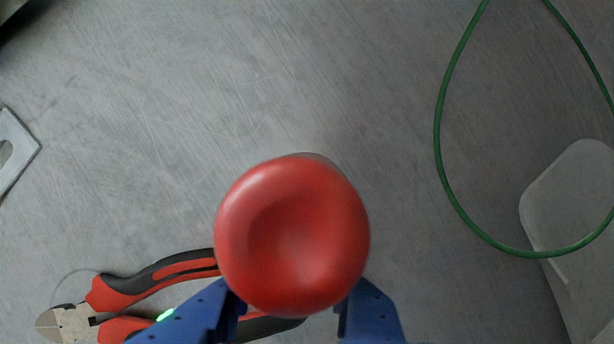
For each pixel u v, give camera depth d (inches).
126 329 10.53
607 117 6.52
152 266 10.16
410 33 8.14
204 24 9.60
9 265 12.08
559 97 7.02
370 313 4.04
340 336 4.73
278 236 3.71
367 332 3.75
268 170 3.66
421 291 8.76
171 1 9.76
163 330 4.19
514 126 7.57
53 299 11.76
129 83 10.35
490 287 8.17
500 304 8.11
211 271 9.71
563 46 6.76
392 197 8.77
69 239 11.37
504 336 8.12
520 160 7.62
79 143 10.95
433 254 8.59
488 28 7.46
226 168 9.89
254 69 9.39
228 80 9.61
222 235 3.83
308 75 9.03
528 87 7.31
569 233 7.23
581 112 6.83
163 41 9.95
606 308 6.90
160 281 10.11
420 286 8.76
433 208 8.49
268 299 3.74
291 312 3.72
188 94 9.94
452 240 8.41
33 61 11.08
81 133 10.90
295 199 3.57
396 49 8.31
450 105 8.07
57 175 11.25
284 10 8.98
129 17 10.13
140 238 10.75
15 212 11.79
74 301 11.56
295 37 9.00
